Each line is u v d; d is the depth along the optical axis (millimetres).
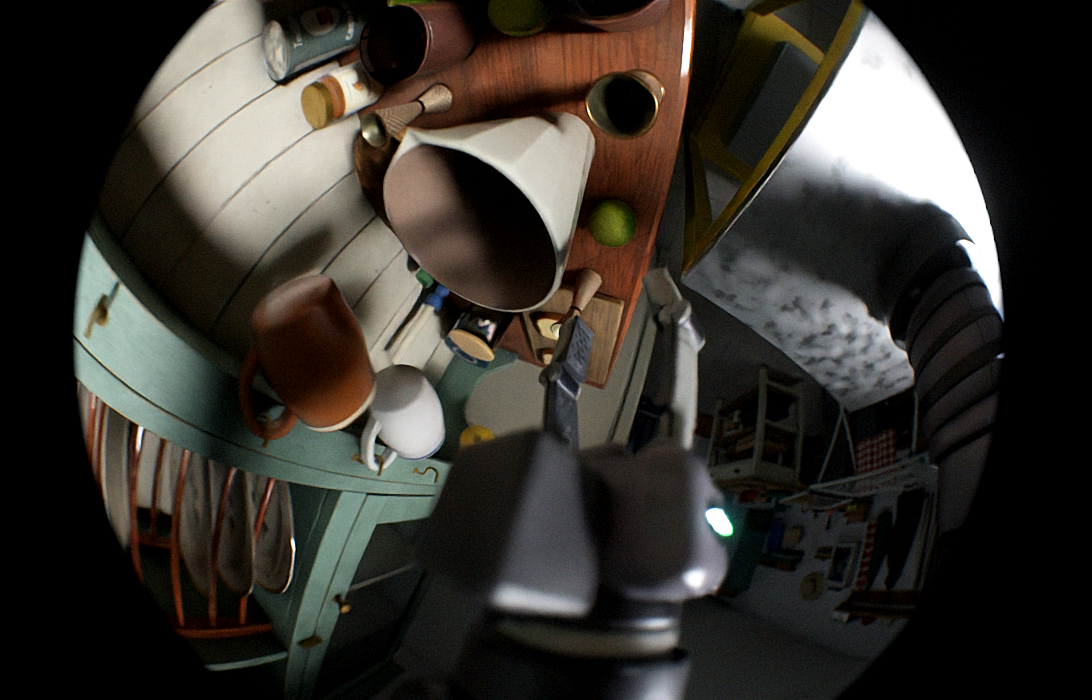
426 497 379
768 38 183
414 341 628
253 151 145
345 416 137
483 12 122
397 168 127
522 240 232
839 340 231
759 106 341
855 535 724
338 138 259
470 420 858
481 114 239
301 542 164
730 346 1557
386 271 477
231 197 154
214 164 98
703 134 561
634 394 853
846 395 285
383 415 199
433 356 724
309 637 103
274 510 167
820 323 239
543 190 116
